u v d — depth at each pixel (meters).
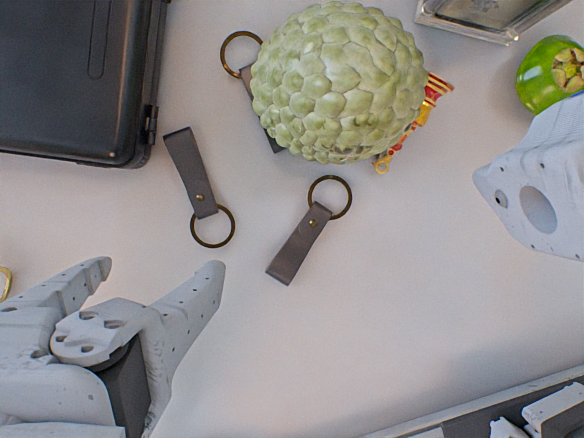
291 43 0.216
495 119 0.302
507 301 0.314
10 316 0.123
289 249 0.296
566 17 0.298
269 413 0.315
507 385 0.320
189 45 0.289
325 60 0.199
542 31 0.298
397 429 0.312
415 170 0.303
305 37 0.209
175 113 0.293
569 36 0.299
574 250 0.108
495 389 0.320
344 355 0.313
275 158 0.298
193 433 0.314
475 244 0.310
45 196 0.294
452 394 0.319
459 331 0.315
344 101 0.198
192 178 0.291
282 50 0.222
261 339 0.309
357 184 0.302
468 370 0.318
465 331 0.315
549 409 0.241
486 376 0.319
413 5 0.293
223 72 0.292
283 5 0.290
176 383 0.310
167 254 0.301
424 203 0.305
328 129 0.209
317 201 0.298
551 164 0.101
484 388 0.320
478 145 0.303
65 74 0.241
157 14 0.260
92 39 0.240
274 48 0.228
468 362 0.317
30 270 0.298
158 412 0.143
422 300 0.312
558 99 0.274
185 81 0.291
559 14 0.297
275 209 0.302
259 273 0.305
